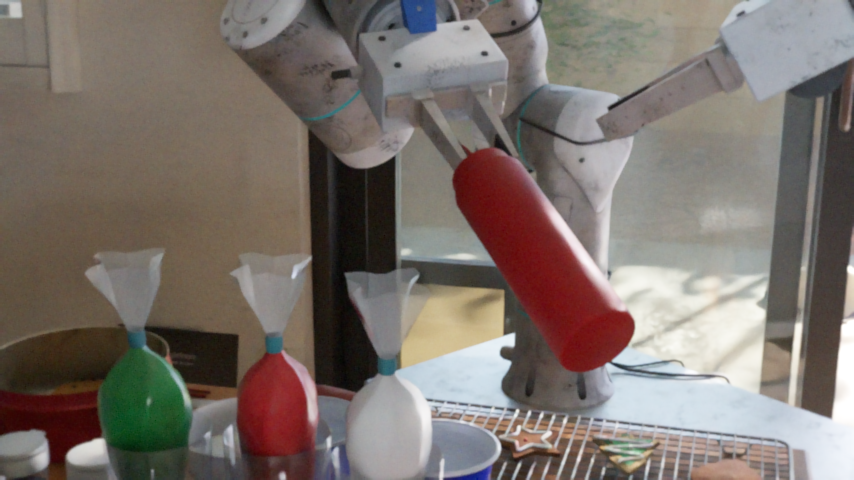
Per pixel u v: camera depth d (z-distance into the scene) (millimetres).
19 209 2377
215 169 2240
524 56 1459
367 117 1109
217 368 2337
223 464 970
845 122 1933
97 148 2293
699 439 1125
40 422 1063
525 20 1442
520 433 1082
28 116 2313
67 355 1231
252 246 2265
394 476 734
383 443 723
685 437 1130
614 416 1521
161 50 2202
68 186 2333
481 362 1705
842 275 2054
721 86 710
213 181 2248
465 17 993
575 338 697
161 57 2206
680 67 765
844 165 2003
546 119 1467
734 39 680
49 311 2425
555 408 1540
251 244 2264
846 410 2995
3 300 2447
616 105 785
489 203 773
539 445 1055
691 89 722
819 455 1411
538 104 1486
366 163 1153
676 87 725
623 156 1493
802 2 661
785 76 677
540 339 1541
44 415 1060
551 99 1479
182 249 2306
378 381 737
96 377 1246
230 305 2312
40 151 2328
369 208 2248
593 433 1138
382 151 1142
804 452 1098
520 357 1573
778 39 671
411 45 911
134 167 2284
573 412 1533
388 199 2233
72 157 2313
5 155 2351
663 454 1057
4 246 2410
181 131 2237
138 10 2192
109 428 781
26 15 2210
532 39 1457
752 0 739
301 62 1045
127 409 773
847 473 1365
